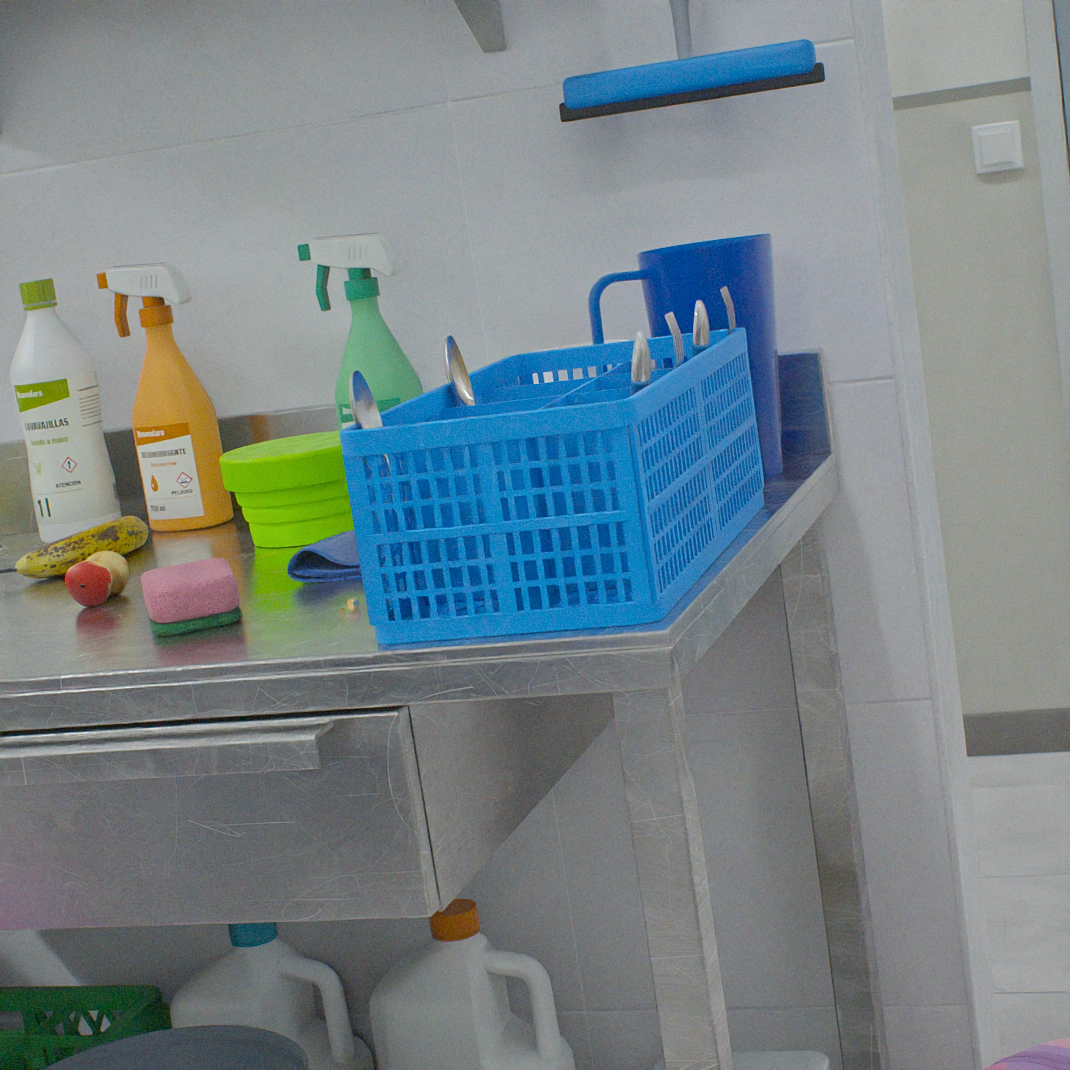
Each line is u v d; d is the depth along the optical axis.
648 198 2.043
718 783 2.146
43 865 1.573
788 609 2.011
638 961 2.214
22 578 1.992
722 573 1.547
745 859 2.155
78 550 1.962
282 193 2.152
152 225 2.202
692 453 1.551
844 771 2.028
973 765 3.898
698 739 2.143
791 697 2.105
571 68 2.039
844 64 1.963
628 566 1.408
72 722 1.536
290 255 2.164
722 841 2.158
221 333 2.205
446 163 2.095
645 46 2.013
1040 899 3.205
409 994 2.074
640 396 1.406
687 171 2.026
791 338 2.030
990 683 3.923
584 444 1.401
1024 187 3.722
